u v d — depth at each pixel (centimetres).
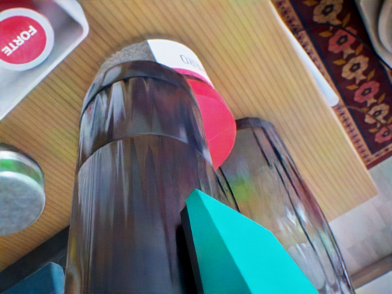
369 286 272.3
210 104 35.3
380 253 269.4
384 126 179.7
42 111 41.0
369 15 152.0
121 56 38.0
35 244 52.3
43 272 50.0
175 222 7.3
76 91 40.4
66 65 38.6
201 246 6.2
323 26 157.7
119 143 8.9
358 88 179.8
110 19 36.8
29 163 40.9
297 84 45.3
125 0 36.0
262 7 39.0
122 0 36.0
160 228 7.2
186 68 36.6
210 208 6.7
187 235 6.8
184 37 39.2
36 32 32.8
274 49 42.0
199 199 6.9
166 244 6.9
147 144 8.7
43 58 34.2
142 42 38.3
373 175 219.1
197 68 37.6
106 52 38.6
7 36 32.6
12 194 40.2
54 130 42.6
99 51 38.4
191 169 8.5
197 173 8.5
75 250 7.7
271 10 39.4
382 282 269.7
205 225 6.4
